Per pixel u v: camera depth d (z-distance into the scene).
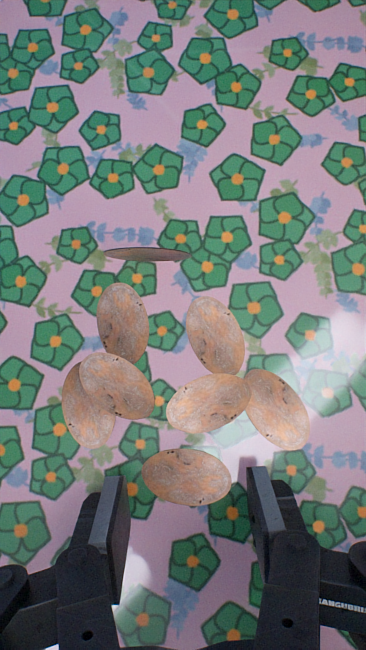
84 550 0.133
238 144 0.210
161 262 0.203
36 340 0.200
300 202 0.204
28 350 0.199
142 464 0.190
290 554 0.127
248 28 0.218
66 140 0.214
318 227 0.202
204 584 0.182
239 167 0.208
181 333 0.197
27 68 0.220
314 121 0.210
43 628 0.126
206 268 0.201
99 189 0.209
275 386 0.192
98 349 0.198
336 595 0.124
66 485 0.190
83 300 0.202
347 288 0.197
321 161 0.207
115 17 0.222
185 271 0.202
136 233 0.205
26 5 0.226
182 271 0.202
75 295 0.202
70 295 0.202
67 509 0.188
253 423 0.190
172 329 0.198
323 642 0.177
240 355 0.194
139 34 0.220
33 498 0.190
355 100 0.210
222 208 0.205
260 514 0.145
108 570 0.140
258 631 0.100
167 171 0.209
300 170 0.206
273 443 0.188
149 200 0.207
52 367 0.198
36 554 0.186
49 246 0.206
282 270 0.200
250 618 0.179
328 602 0.125
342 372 0.192
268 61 0.215
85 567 0.128
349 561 0.125
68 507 0.189
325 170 0.206
